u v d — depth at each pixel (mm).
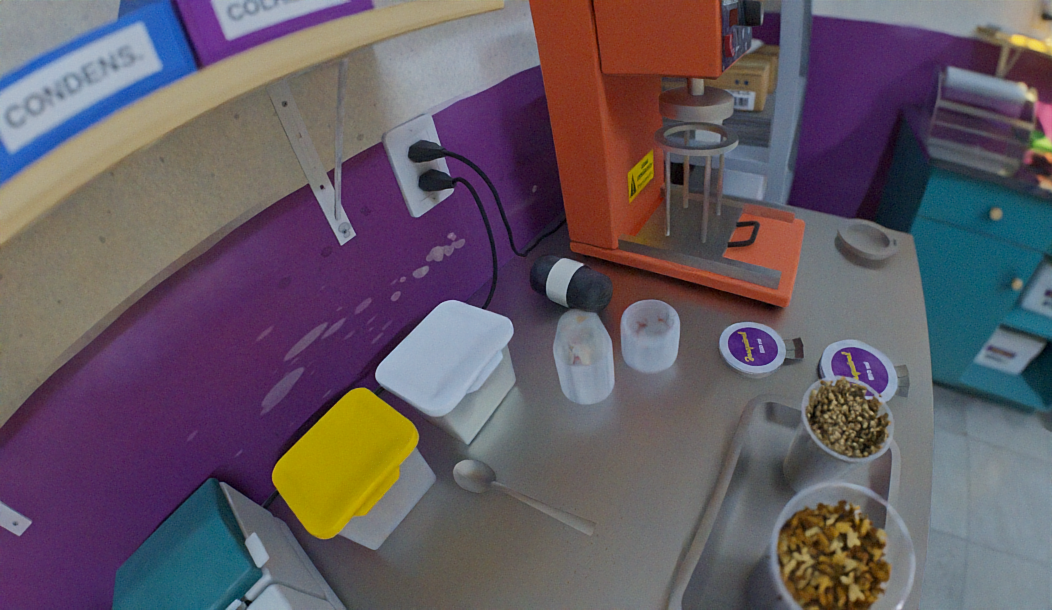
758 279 478
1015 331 885
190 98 134
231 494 290
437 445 426
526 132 636
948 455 934
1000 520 717
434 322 437
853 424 257
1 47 118
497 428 431
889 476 277
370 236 455
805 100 1300
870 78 1096
